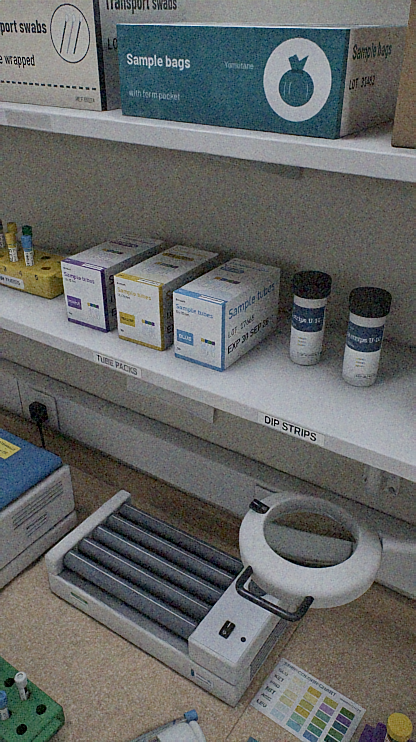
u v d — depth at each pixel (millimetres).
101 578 1043
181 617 973
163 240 1031
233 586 1012
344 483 1035
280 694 967
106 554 1086
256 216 912
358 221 828
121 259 875
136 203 1030
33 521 1150
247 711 946
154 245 928
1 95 782
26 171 1146
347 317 899
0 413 1534
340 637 1058
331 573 732
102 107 710
